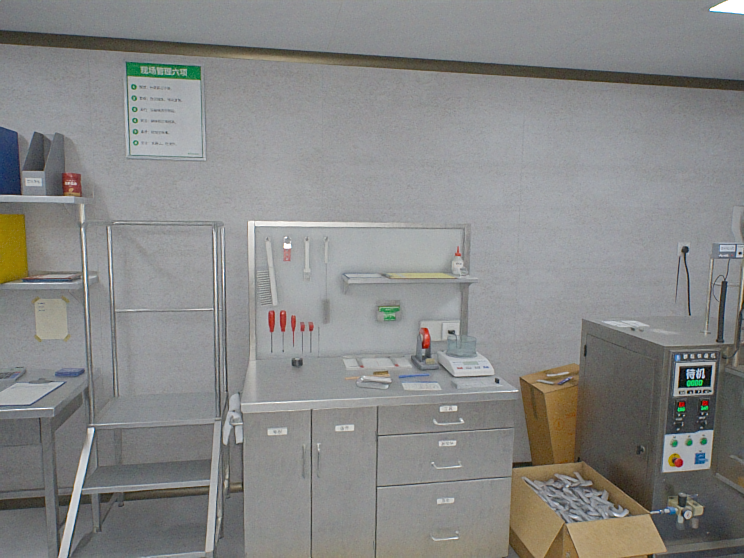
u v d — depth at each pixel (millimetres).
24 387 2415
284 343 2551
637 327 2475
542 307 3220
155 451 2911
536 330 3230
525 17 2269
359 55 2828
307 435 2016
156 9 2236
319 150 2882
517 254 3153
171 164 2759
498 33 2470
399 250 2599
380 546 2121
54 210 2686
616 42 2573
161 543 2183
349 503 2077
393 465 2091
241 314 2909
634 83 3159
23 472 2803
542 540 2118
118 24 2419
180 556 2121
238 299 2897
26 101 2609
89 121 2668
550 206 3154
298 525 2051
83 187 2698
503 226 3117
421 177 2998
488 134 3038
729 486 2301
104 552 2122
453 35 2505
